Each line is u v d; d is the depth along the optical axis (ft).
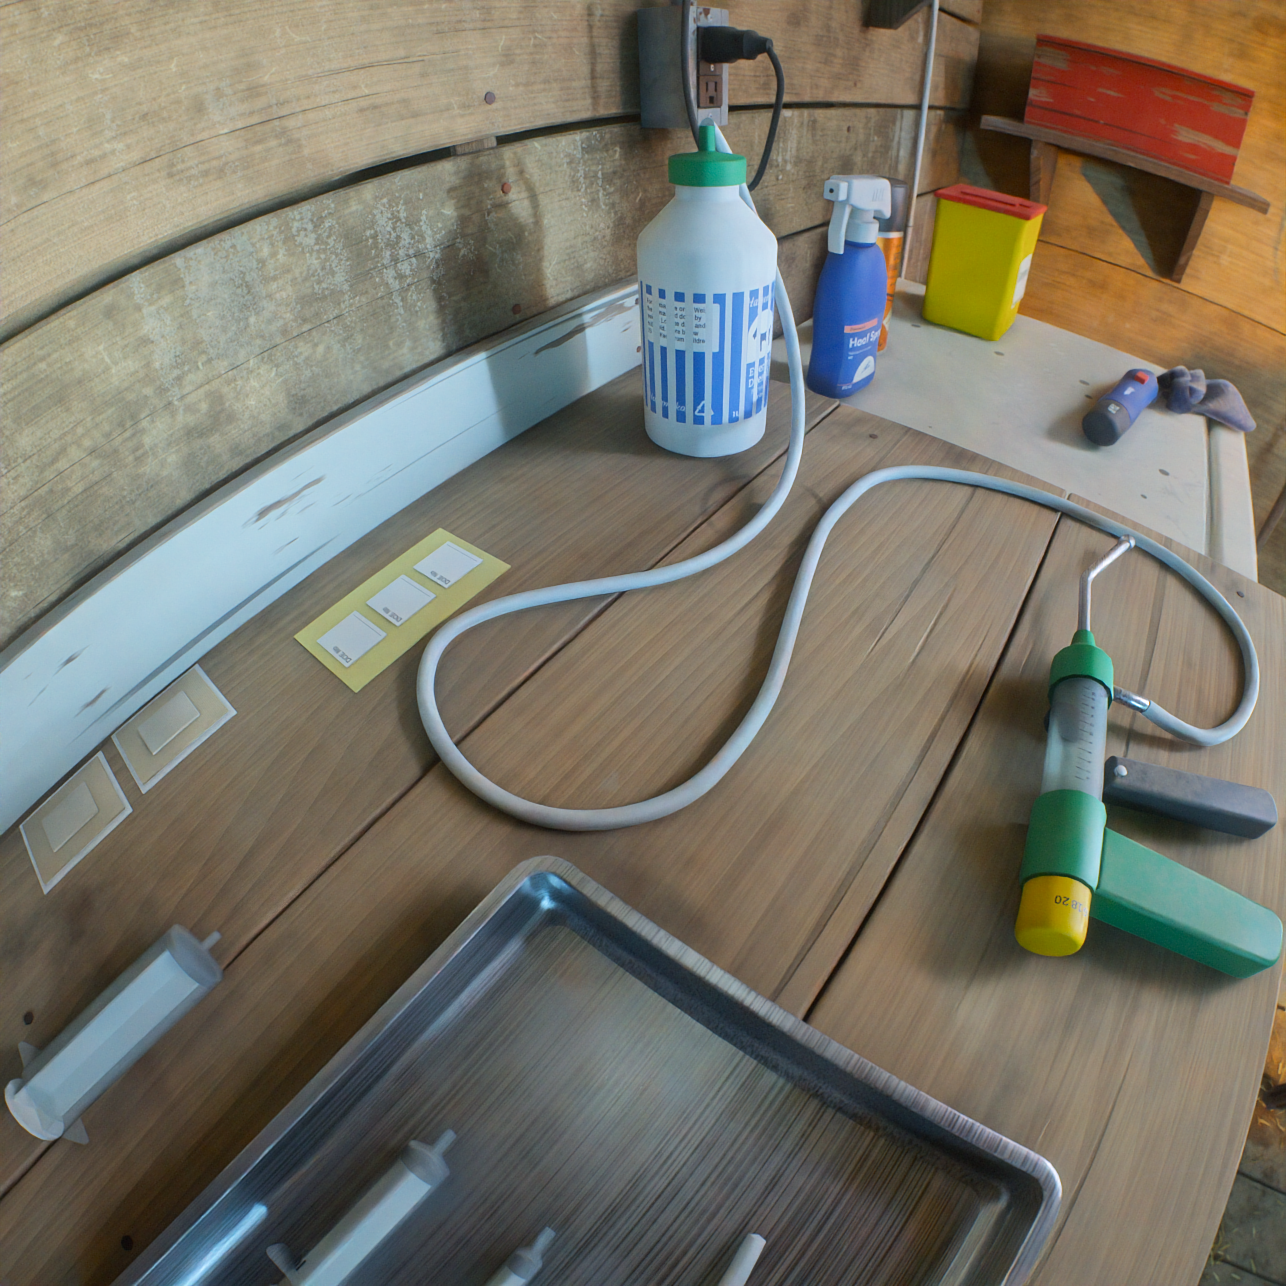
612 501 1.440
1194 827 0.870
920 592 1.233
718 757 0.971
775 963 0.793
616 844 0.911
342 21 0.811
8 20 0.418
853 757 0.996
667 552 1.333
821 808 0.940
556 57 1.197
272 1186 0.560
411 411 1.341
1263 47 1.949
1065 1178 0.573
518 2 1.037
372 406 1.267
